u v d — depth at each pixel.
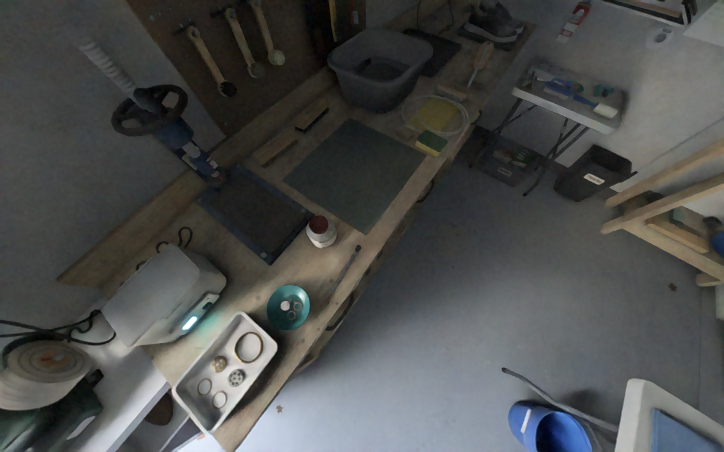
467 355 1.229
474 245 1.523
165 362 0.461
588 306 1.328
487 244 1.525
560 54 1.224
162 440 0.638
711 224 1.284
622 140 1.344
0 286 0.386
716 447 0.477
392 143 0.734
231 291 0.531
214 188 0.621
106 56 0.269
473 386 1.160
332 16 0.642
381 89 0.691
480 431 1.070
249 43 0.529
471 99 0.844
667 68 1.005
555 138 1.597
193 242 0.589
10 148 0.320
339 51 0.746
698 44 0.894
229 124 0.608
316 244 0.552
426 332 1.288
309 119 0.742
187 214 0.628
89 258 0.482
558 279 1.408
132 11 0.351
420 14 1.113
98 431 0.432
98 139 0.408
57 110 0.343
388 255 1.375
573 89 1.115
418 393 1.153
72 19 0.307
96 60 0.263
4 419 0.325
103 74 0.367
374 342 1.269
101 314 0.541
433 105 0.822
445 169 1.551
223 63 0.507
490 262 1.468
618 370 1.168
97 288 0.547
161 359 0.463
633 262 1.448
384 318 1.326
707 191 0.998
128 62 0.386
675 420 0.507
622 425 0.541
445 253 1.501
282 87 0.687
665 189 1.385
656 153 1.280
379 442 1.059
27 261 0.404
